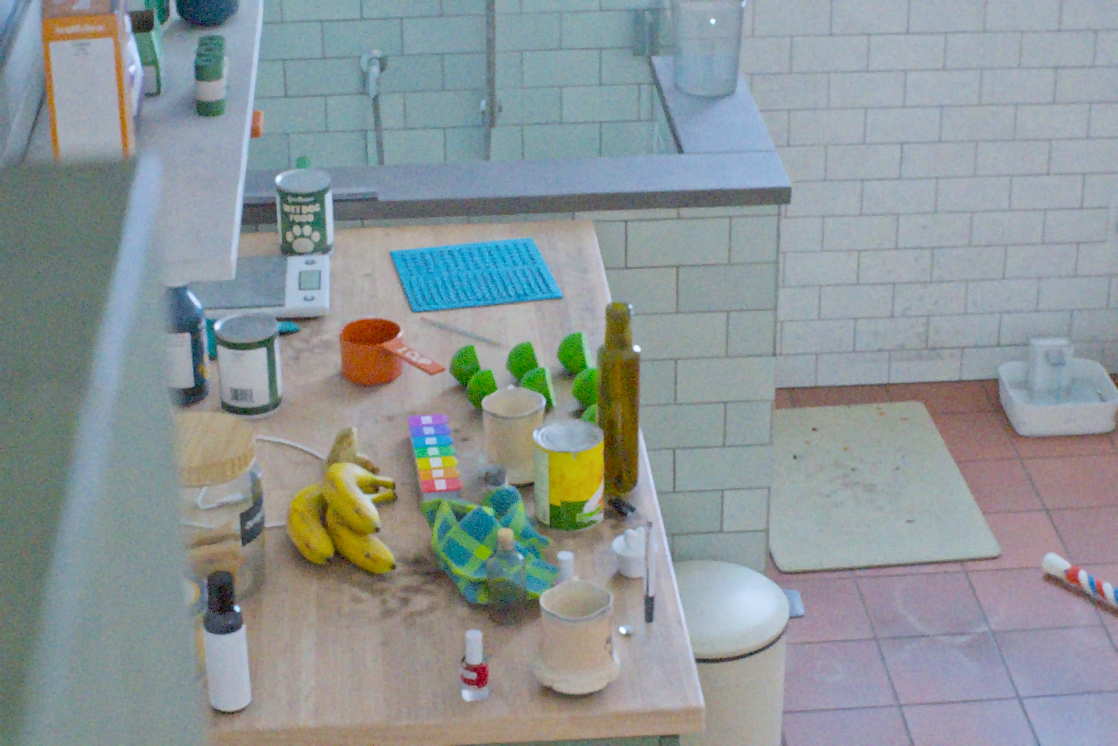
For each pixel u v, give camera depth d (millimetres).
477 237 3374
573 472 2612
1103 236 4865
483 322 3127
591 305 3171
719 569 3591
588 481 2625
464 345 3067
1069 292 4916
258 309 3123
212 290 3165
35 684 177
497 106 4565
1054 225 4845
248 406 2880
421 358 2908
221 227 2179
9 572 191
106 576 216
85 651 199
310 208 3268
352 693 2369
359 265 3291
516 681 2387
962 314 4921
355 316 3146
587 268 3277
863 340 4928
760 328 3553
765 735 3555
